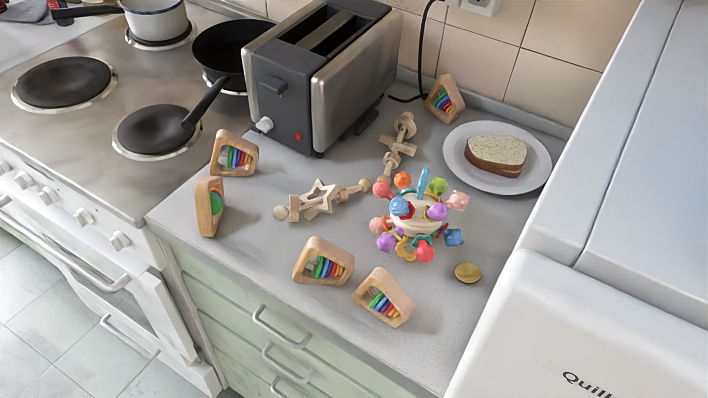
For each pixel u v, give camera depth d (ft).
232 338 3.466
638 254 1.113
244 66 2.715
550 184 1.256
